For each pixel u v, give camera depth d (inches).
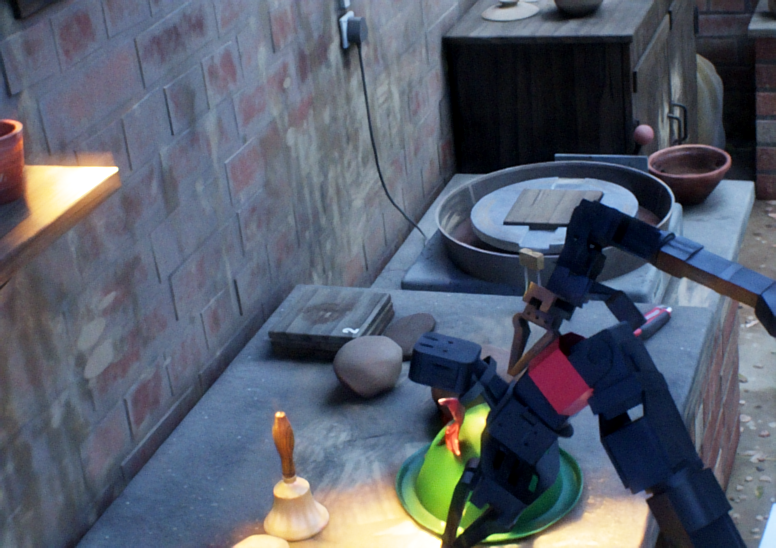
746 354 143.15
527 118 127.52
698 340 84.35
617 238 68.87
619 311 68.26
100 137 75.06
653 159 118.50
